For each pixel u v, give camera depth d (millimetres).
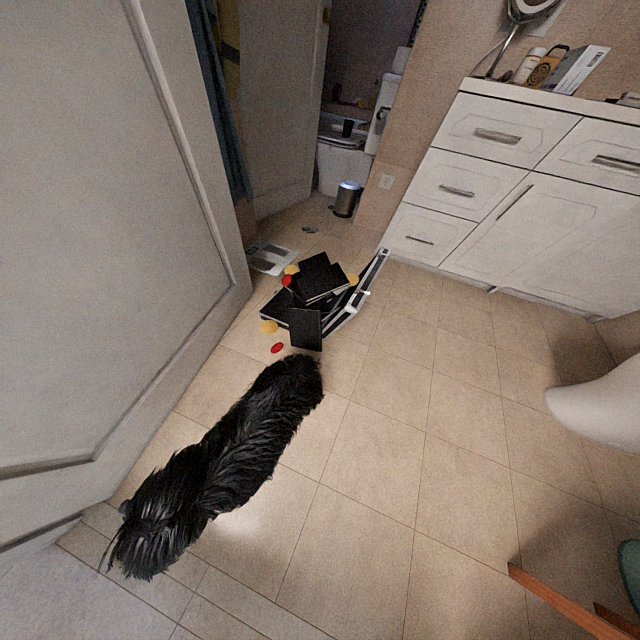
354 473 607
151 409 547
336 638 429
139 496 303
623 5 632
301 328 771
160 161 356
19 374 269
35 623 398
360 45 1964
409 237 1082
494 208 874
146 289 413
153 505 294
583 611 393
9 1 181
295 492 564
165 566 275
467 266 1125
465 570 512
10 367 259
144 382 492
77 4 217
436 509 579
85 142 258
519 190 795
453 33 776
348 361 836
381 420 709
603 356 1030
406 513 566
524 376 896
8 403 268
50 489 356
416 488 603
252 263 1106
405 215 1029
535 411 800
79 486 410
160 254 418
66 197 257
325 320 876
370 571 492
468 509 588
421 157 1103
